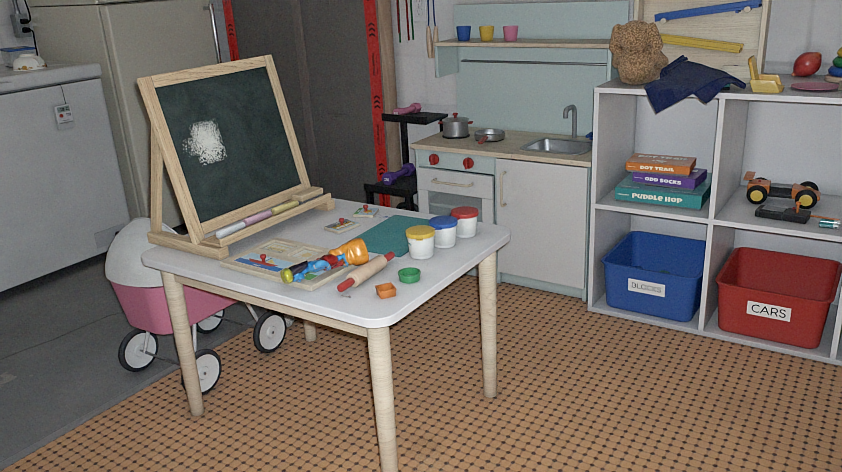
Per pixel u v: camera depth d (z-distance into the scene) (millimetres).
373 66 3010
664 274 2281
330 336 2399
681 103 2449
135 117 3173
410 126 3127
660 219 2623
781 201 2249
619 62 2189
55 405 2106
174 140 1775
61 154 2939
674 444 1775
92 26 3072
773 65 2264
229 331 2486
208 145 1855
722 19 2176
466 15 2792
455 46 2842
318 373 2182
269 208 2140
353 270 1662
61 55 3271
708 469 1683
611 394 1992
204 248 1783
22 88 2770
